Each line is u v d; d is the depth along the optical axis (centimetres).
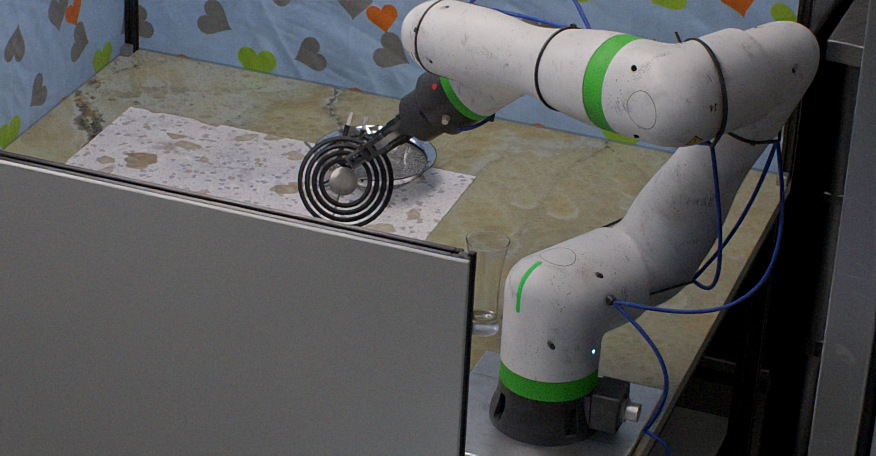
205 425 248.4
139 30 438.6
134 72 431.4
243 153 404.0
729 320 440.0
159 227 239.5
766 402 446.1
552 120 417.0
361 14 421.1
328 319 237.2
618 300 322.2
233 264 238.3
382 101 425.1
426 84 340.5
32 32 403.1
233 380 244.6
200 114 417.2
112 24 432.1
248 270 238.0
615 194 397.3
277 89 427.6
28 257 247.0
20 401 256.0
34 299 249.2
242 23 430.3
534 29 312.7
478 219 387.4
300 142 408.7
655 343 355.3
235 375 244.2
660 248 326.3
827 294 436.8
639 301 327.4
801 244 443.3
